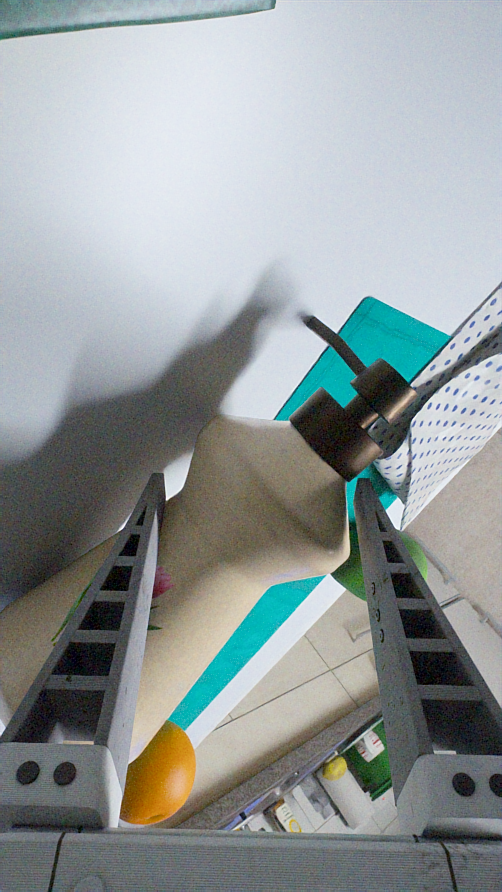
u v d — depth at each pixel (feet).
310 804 7.348
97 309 0.532
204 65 0.434
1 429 0.565
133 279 0.532
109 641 0.491
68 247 0.473
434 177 0.681
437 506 9.922
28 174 0.415
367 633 7.255
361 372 0.677
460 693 0.458
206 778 4.701
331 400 0.646
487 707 0.450
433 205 0.718
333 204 0.615
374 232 0.687
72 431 0.624
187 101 0.446
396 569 0.561
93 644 0.492
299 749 5.269
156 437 0.718
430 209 0.720
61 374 0.561
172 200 0.498
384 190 0.646
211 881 0.341
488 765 0.413
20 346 0.512
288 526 0.594
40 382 0.553
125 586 0.580
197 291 0.588
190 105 0.449
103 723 0.433
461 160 0.688
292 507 0.595
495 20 0.568
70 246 0.473
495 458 9.357
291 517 0.592
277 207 0.573
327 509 0.627
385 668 0.522
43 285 0.483
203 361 0.670
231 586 0.646
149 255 0.524
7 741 0.421
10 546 0.700
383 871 0.346
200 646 0.660
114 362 0.590
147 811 1.333
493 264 0.914
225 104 0.465
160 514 0.655
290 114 0.507
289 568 0.628
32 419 0.579
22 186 0.419
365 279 0.743
